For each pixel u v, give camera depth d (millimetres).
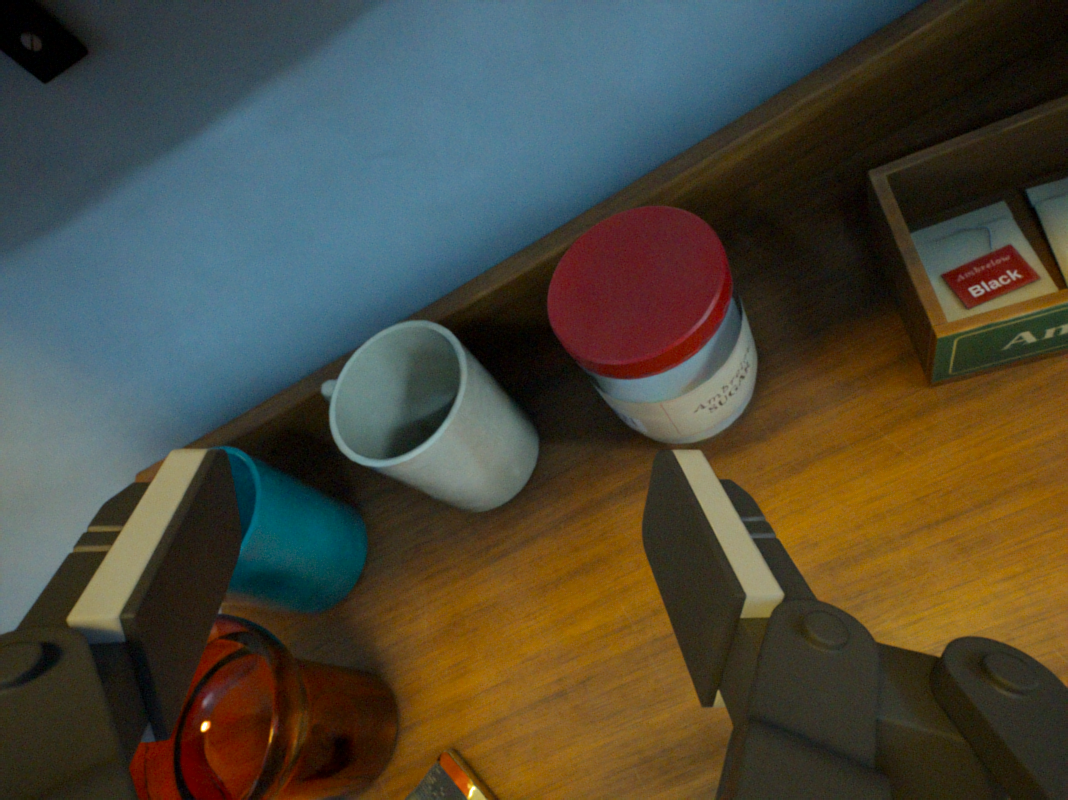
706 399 328
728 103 388
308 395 424
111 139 307
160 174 325
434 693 382
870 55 351
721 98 384
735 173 382
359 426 375
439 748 370
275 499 367
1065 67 373
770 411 366
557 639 366
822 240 391
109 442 460
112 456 471
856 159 401
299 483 401
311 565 391
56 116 295
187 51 288
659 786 321
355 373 372
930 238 357
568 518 389
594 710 345
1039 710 79
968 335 298
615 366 294
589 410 410
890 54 351
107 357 402
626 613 356
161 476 103
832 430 349
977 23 353
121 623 81
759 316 389
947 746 81
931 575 310
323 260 390
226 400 459
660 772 323
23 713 69
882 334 358
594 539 378
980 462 319
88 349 394
